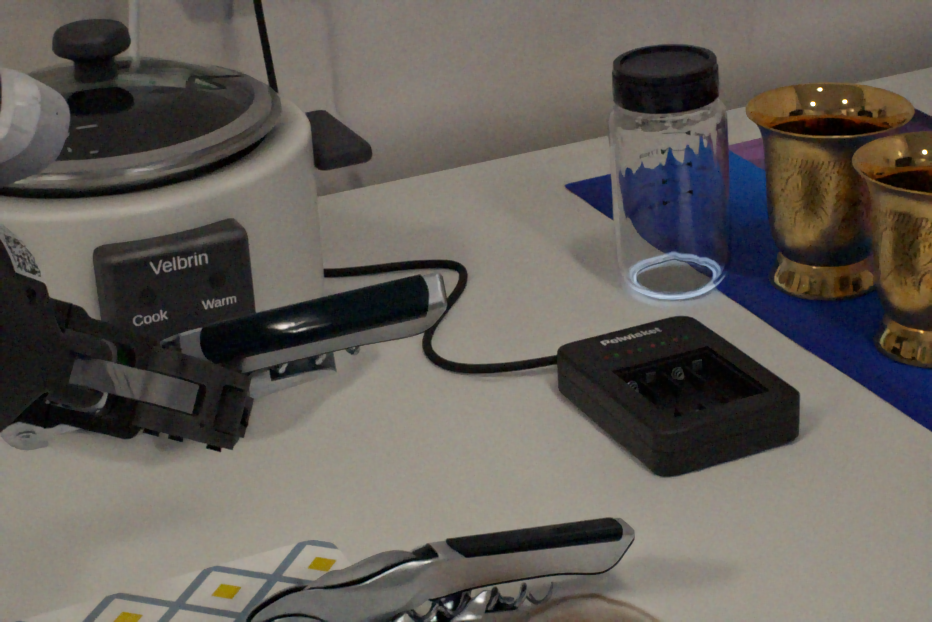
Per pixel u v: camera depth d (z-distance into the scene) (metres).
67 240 0.905
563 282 1.118
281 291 0.970
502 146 1.332
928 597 0.809
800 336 1.037
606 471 0.918
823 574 0.829
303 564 0.851
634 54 1.066
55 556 0.873
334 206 1.243
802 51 1.410
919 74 1.424
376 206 1.239
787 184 1.053
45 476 0.940
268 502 0.907
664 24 1.352
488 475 0.920
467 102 1.308
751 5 1.377
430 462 0.934
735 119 1.355
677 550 0.852
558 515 0.884
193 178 0.935
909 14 1.440
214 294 0.922
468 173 1.285
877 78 1.449
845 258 1.065
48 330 0.566
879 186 0.961
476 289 1.115
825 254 1.063
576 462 0.927
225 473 0.934
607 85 1.350
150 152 0.923
